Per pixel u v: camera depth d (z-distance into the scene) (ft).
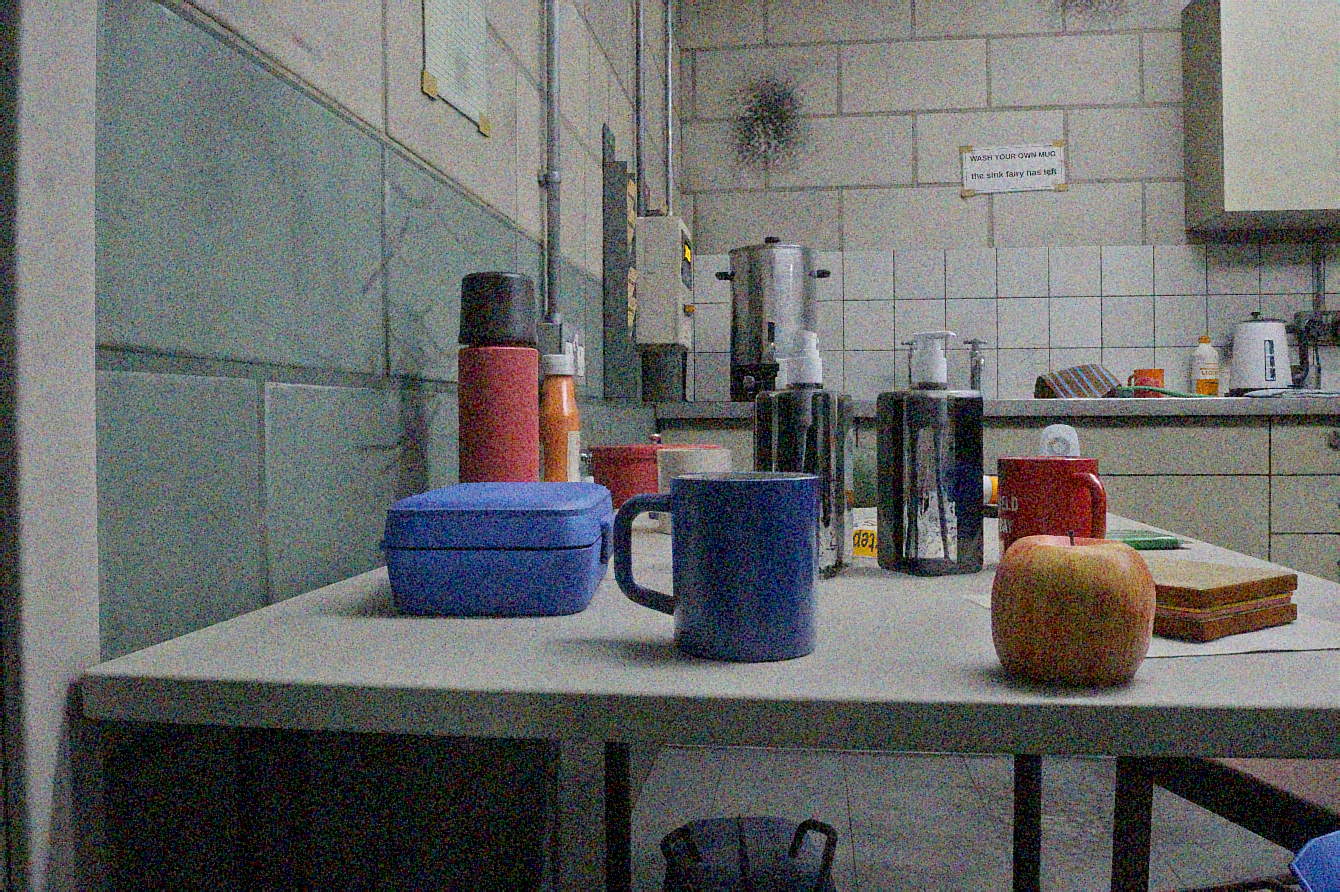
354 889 2.927
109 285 1.902
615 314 6.612
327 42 2.785
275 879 1.843
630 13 7.676
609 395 6.623
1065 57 10.284
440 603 2.191
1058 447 4.045
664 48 9.533
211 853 2.215
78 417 1.743
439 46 3.619
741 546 1.755
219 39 2.272
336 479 2.841
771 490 1.756
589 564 2.225
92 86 1.773
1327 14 9.030
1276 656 1.752
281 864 1.848
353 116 2.966
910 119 10.489
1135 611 1.541
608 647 1.888
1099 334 10.242
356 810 2.951
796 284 8.760
